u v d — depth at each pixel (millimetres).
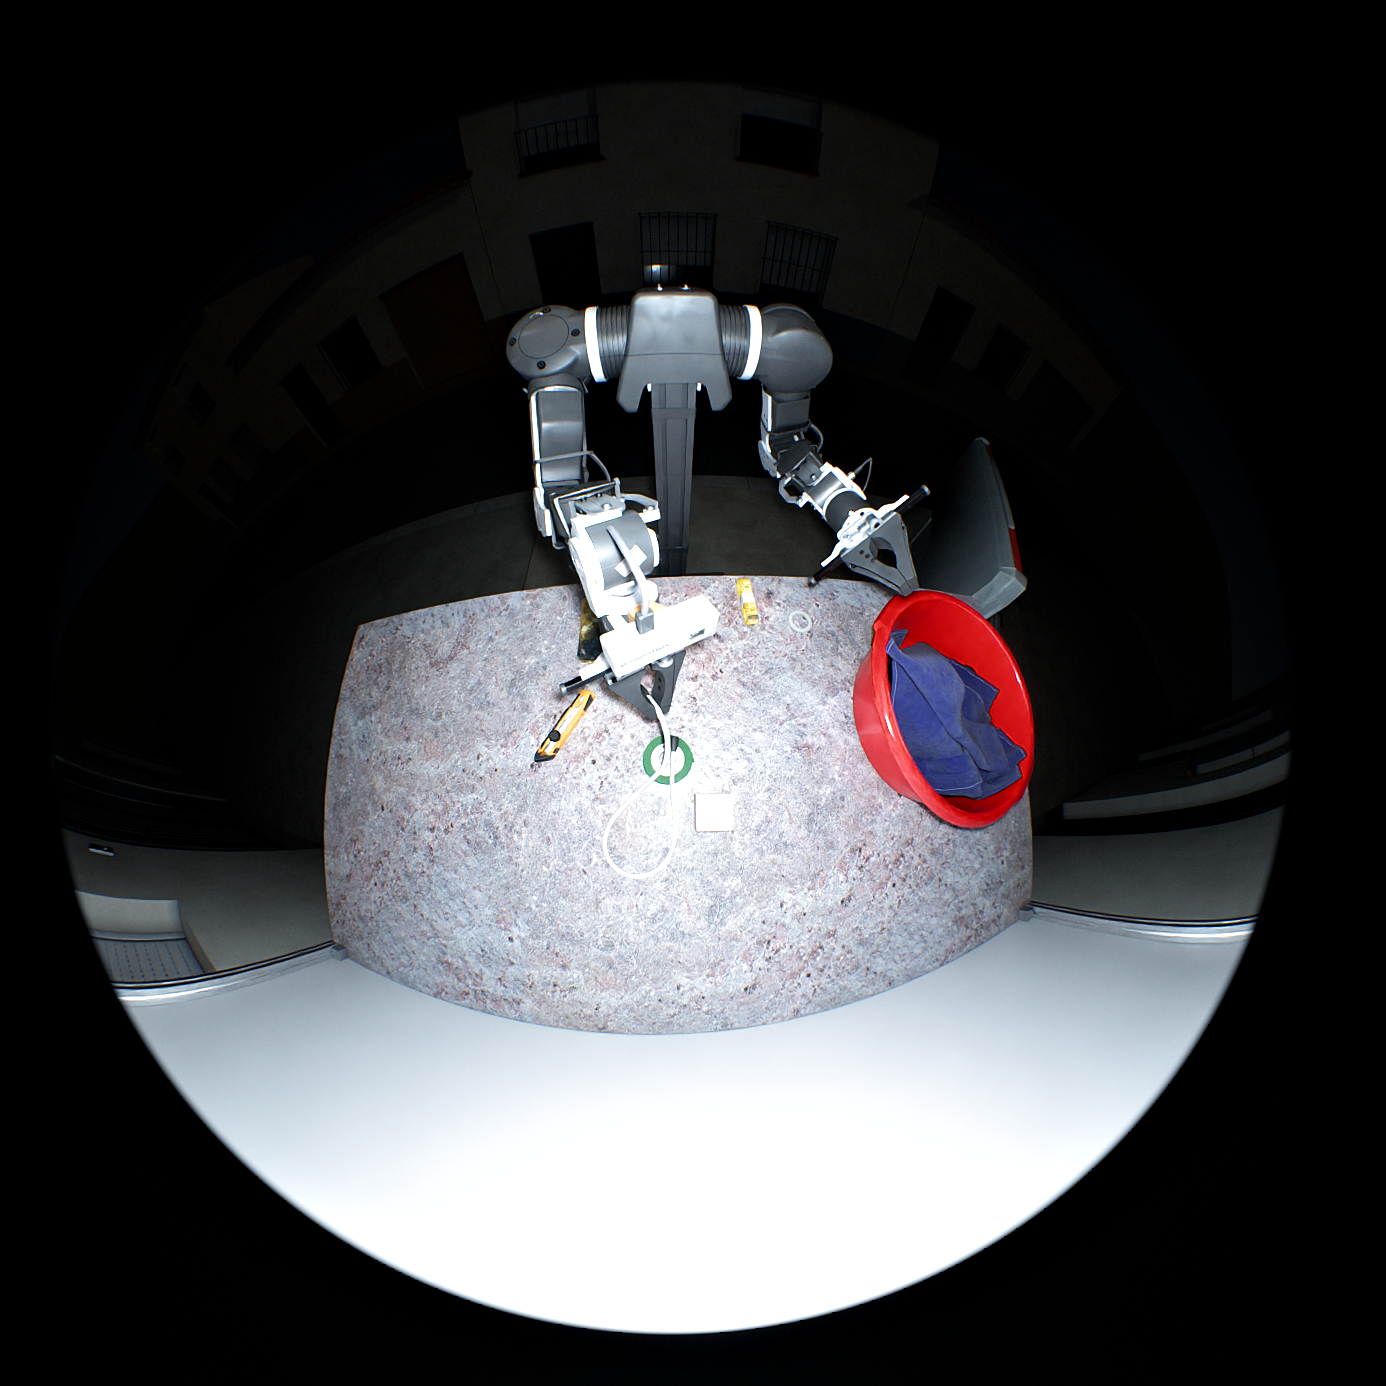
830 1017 316
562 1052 277
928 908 376
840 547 310
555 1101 183
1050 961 182
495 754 463
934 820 421
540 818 435
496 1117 135
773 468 419
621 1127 156
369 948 346
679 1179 85
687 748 447
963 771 322
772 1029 320
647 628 202
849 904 390
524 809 439
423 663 513
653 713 350
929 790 305
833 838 422
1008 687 374
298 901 475
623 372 241
